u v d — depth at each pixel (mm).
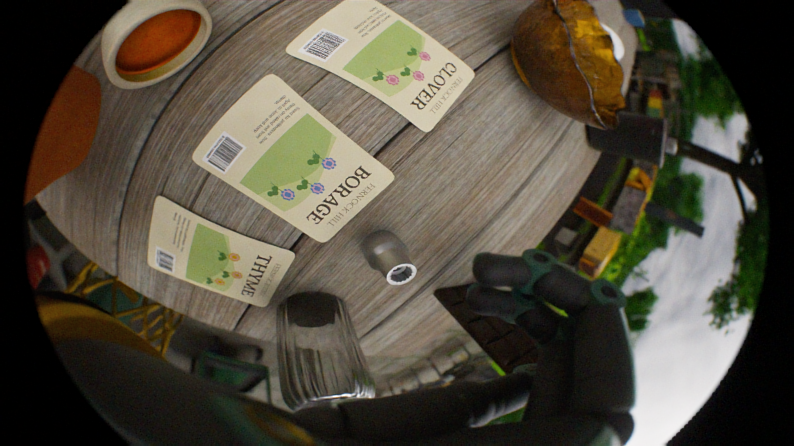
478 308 57
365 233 152
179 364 936
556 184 220
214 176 93
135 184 67
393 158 132
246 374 947
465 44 104
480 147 153
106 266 65
